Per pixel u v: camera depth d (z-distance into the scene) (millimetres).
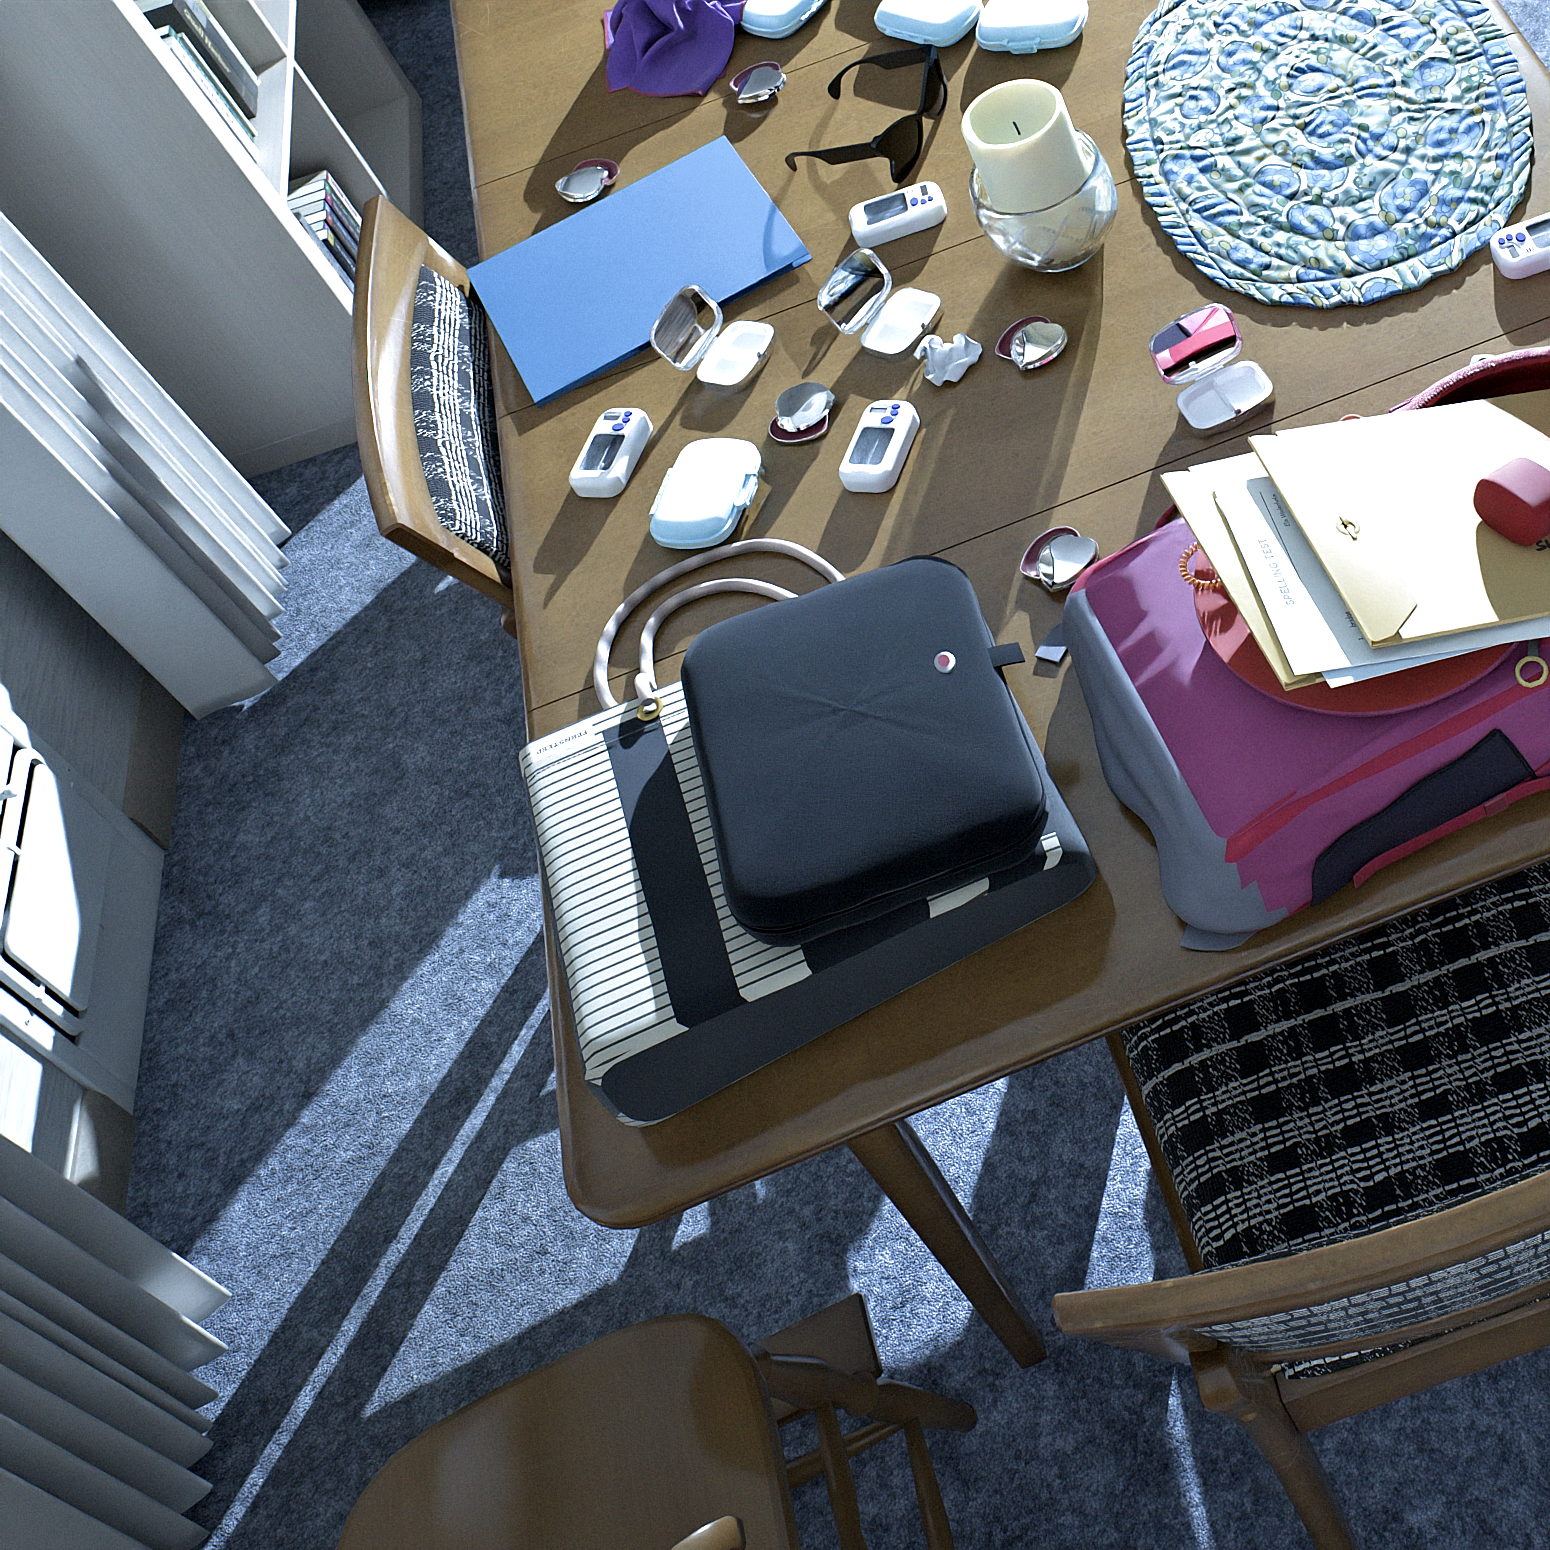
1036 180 2081
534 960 2675
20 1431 2069
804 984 1617
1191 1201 1827
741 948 1634
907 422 2053
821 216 2317
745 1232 2382
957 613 1788
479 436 2224
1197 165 2226
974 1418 2190
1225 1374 1521
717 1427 1725
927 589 1812
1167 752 1678
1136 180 2238
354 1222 2505
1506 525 1675
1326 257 2091
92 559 2802
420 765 2923
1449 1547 2031
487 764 2896
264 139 3249
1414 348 1993
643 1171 1632
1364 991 1895
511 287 2342
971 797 1630
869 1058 1647
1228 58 2329
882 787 1649
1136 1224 2285
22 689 2761
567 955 1664
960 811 1622
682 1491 1701
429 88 3986
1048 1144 2363
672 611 1987
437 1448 1770
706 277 2279
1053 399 2056
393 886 2801
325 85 3847
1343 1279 1360
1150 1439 2148
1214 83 2306
